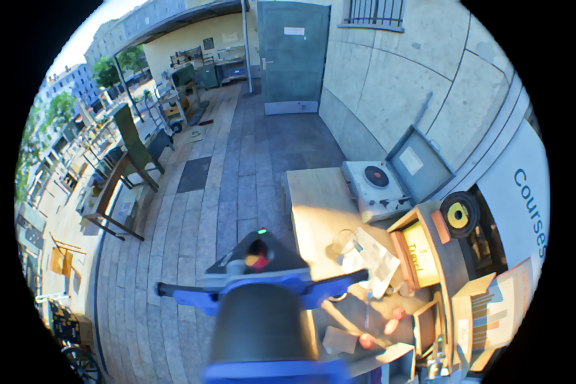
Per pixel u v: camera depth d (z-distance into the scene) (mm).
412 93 700
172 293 89
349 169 766
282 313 59
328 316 475
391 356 285
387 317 442
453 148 522
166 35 2122
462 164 568
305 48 1636
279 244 149
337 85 1746
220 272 105
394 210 630
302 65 1897
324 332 441
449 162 576
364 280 108
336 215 710
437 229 396
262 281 78
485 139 327
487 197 399
